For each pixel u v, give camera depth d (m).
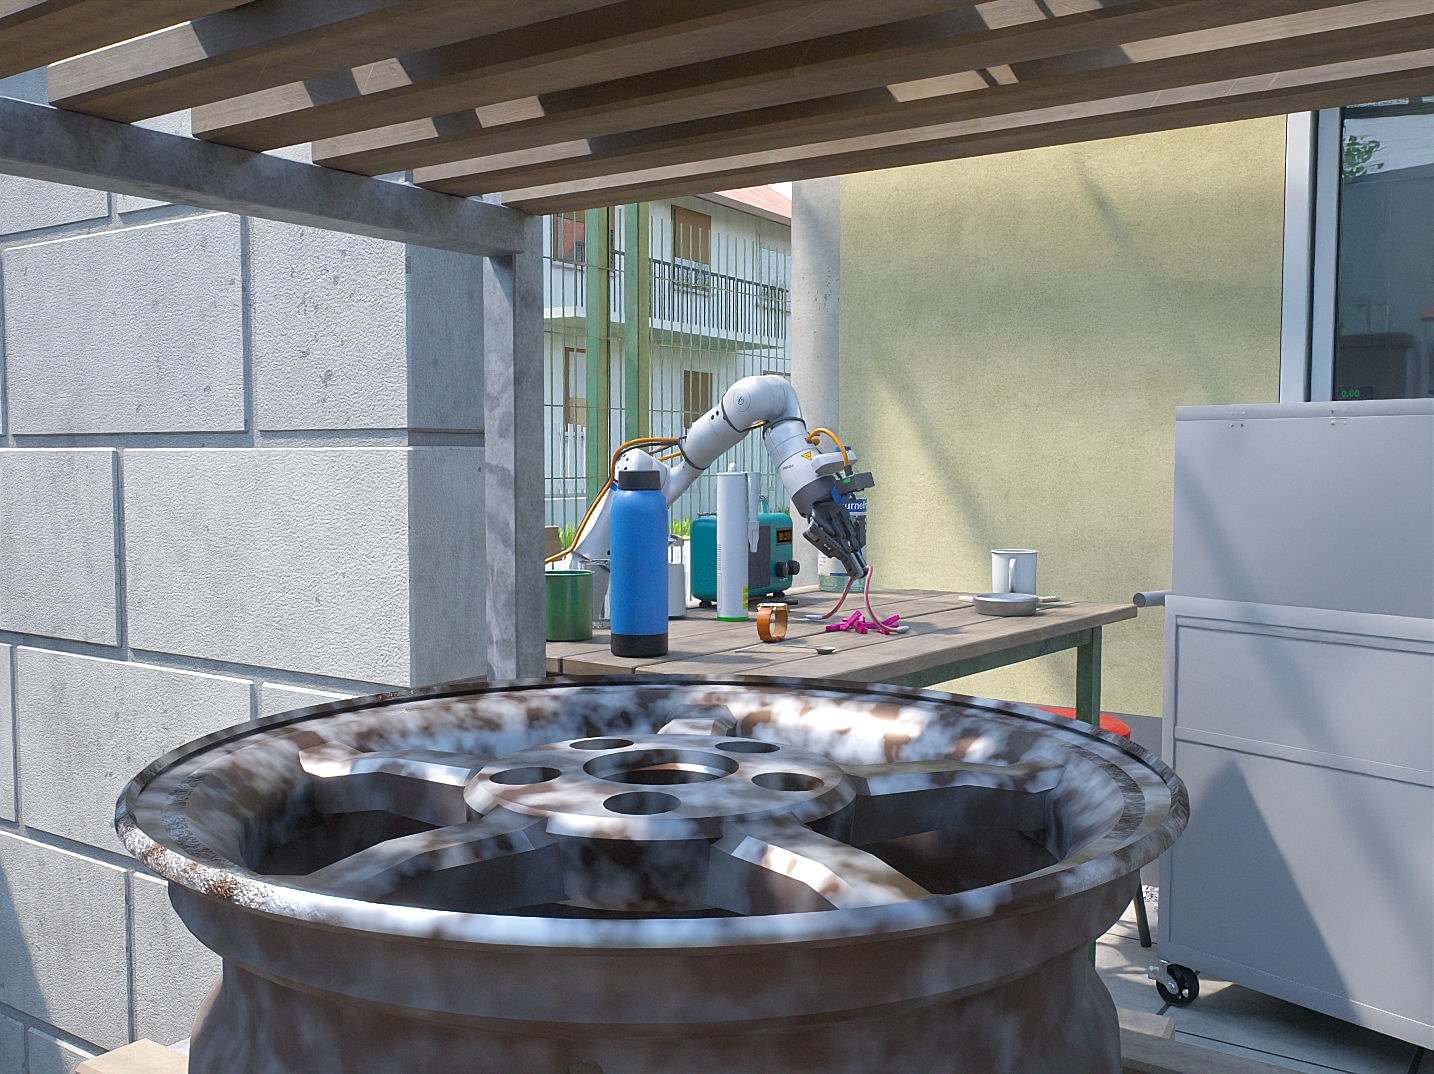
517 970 0.374
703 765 0.586
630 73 0.568
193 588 1.200
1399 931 2.126
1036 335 3.235
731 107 0.623
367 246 1.048
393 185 0.790
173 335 1.197
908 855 0.681
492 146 0.702
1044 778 0.584
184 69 0.569
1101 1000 0.516
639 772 0.587
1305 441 2.220
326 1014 0.421
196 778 0.543
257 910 0.383
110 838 1.297
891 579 3.492
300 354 1.101
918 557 3.444
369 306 1.050
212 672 1.193
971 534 3.357
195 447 1.191
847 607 2.320
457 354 1.068
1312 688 2.225
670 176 0.795
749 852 0.472
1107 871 0.409
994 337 3.297
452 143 0.695
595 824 0.486
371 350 1.051
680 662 1.697
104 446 1.274
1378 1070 2.201
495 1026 0.377
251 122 0.662
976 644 1.895
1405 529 2.096
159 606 1.232
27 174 0.640
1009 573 2.302
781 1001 0.377
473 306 1.081
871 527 3.518
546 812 0.496
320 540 1.097
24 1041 1.415
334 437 1.084
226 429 1.160
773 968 0.375
